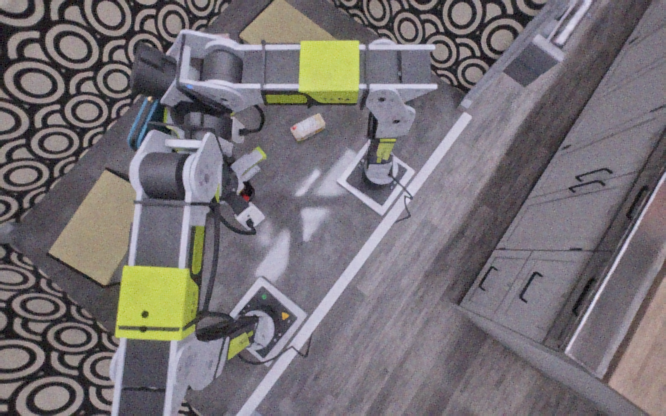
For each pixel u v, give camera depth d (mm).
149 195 275
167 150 313
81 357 602
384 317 1502
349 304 1511
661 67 1199
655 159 911
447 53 743
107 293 727
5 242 731
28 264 724
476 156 1649
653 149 948
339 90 299
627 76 1383
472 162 1643
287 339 698
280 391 1440
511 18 572
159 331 254
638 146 1021
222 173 345
